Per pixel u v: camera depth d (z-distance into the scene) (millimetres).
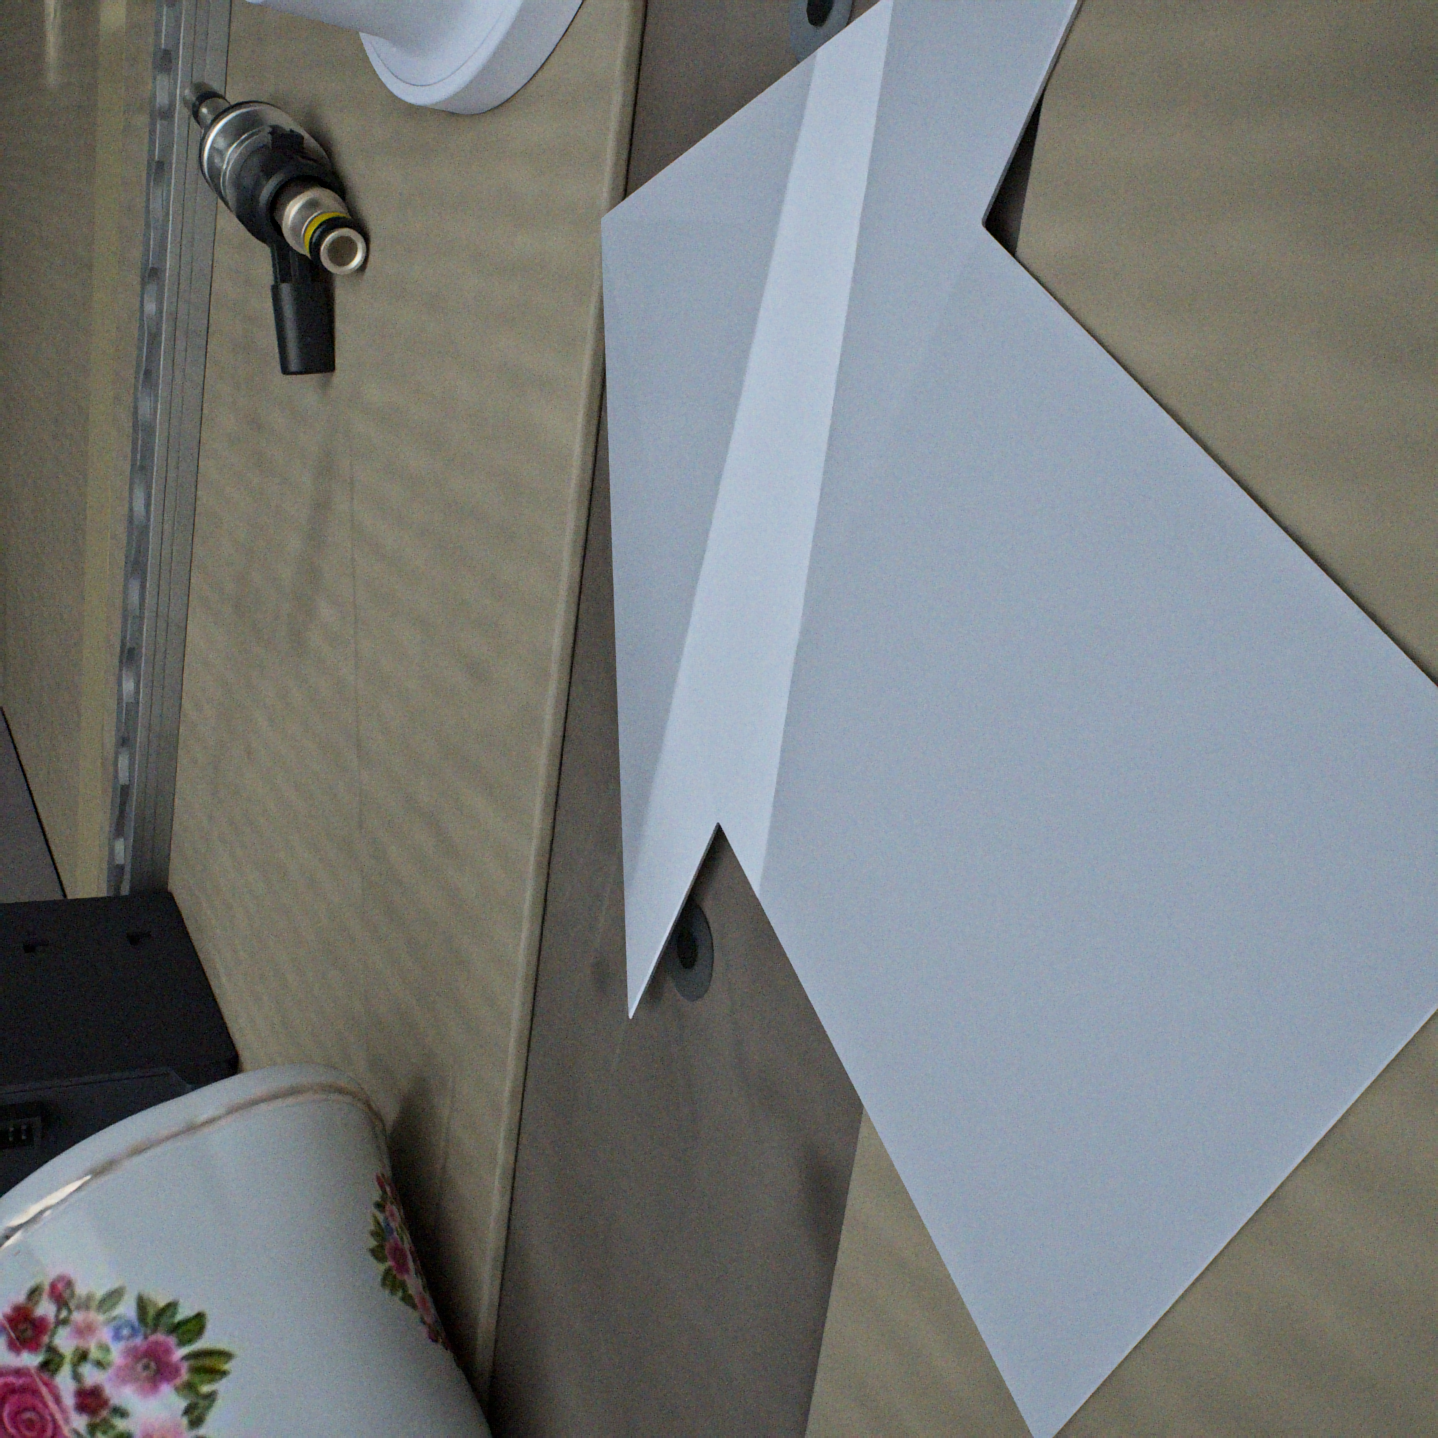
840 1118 160
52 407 645
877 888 147
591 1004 211
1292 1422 107
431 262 251
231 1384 209
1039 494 126
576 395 205
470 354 237
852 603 149
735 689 169
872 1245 150
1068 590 123
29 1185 214
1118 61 119
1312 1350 106
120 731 451
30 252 699
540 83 213
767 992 172
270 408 341
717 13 178
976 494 133
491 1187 236
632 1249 202
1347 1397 103
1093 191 122
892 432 143
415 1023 264
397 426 267
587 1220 214
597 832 209
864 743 148
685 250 177
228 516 377
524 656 221
